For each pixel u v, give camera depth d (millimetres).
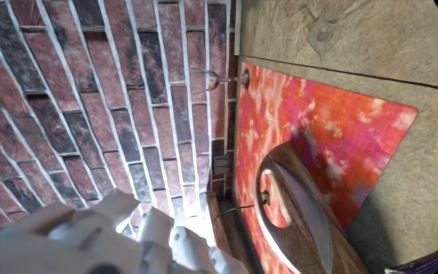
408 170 174
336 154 255
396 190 187
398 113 176
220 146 801
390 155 187
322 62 262
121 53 547
